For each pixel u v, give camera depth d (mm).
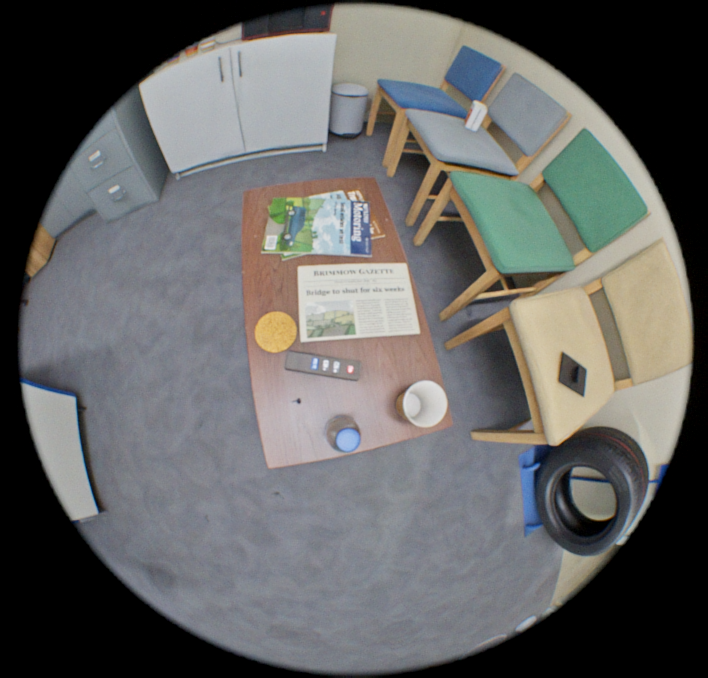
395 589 765
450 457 965
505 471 969
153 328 949
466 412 1026
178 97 648
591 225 615
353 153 1389
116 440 780
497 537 871
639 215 392
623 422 633
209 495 803
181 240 1083
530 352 613
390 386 593
